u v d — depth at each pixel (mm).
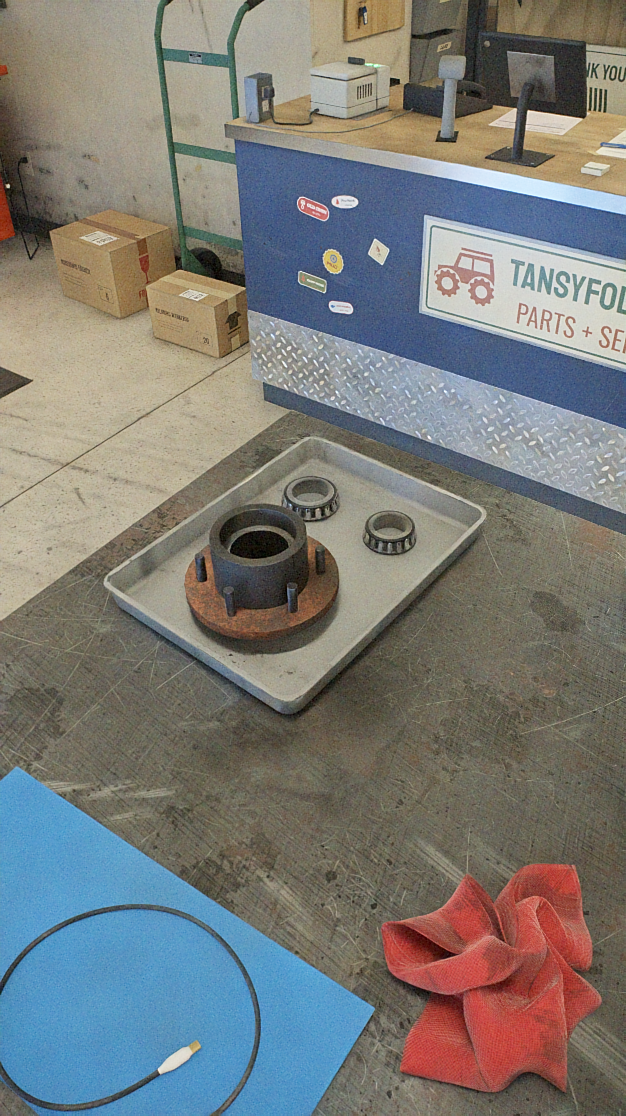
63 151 3914
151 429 2918
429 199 2174
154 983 686
